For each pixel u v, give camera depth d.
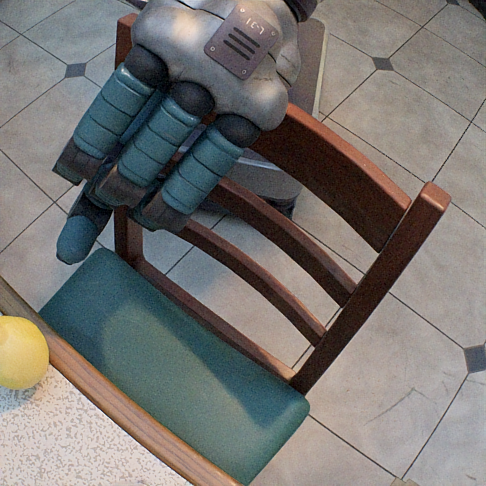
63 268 1.288
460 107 1.718
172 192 0.345
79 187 1.414
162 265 1.318
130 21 0.488
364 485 1.075
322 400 1.177
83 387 0.429
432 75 1.790
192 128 0.323
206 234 0.690
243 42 0.289
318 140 0.461
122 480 0.391
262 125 0.322
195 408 0.682
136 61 0.290
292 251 0.592
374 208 0.459
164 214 0.354
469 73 1.832
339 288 0.556
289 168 0.524
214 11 0.288
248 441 0.667
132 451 0.406
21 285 1.252
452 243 1.424
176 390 0.692
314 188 0.516
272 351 1.230
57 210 1.371
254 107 0.311
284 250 0.606
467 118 1.694
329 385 1.197
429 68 1.810
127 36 0.497
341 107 1.647
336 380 1.204
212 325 0.799
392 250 0.462
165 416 0.673
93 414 0.418
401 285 1.344
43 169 1.435
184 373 0.706
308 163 0.496
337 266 0.558
